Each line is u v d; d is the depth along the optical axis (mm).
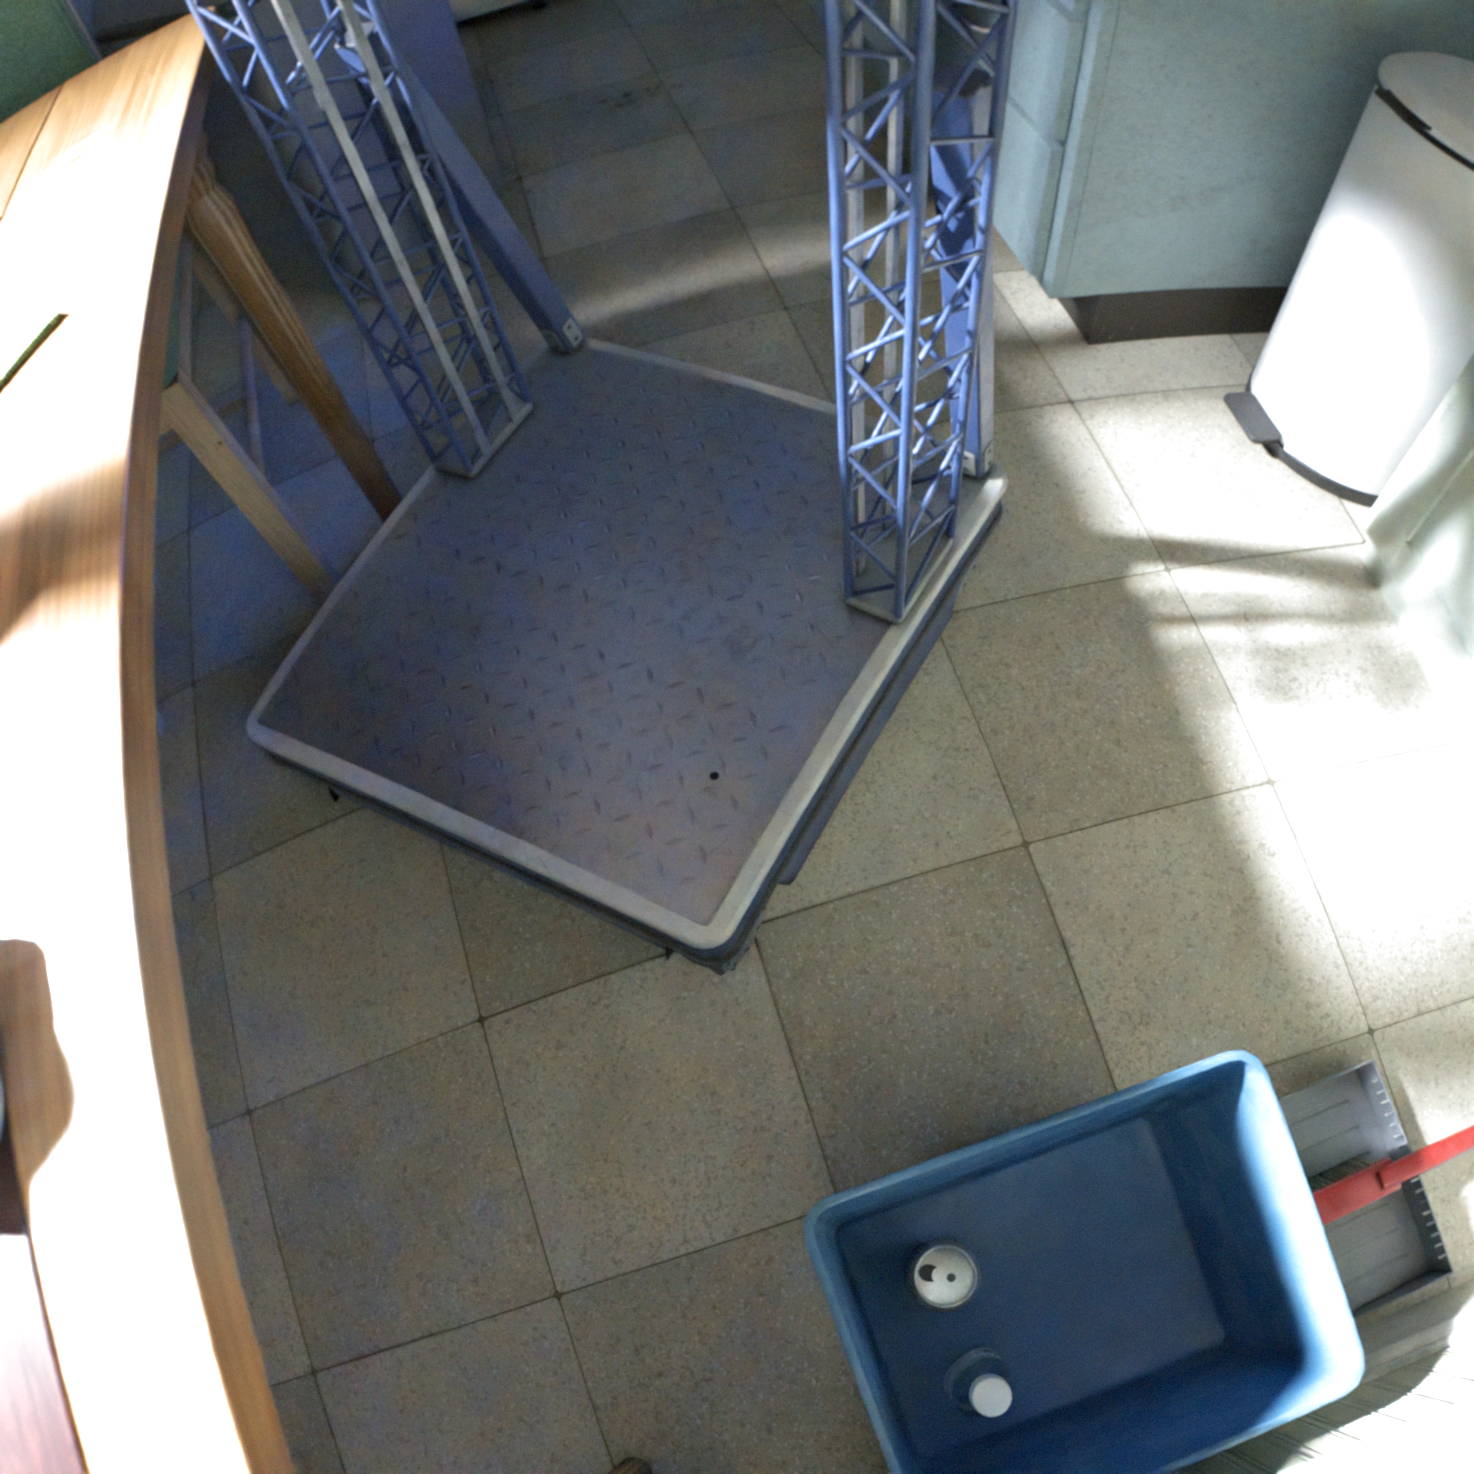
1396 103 555
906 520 743
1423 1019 1061
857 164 425
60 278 338
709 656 902
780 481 917
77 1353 295
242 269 634
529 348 1135
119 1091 301
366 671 904
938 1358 1034
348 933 1071
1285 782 1080
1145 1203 1044
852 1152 1052
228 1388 296
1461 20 535
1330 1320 766
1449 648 965
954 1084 1056
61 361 330
